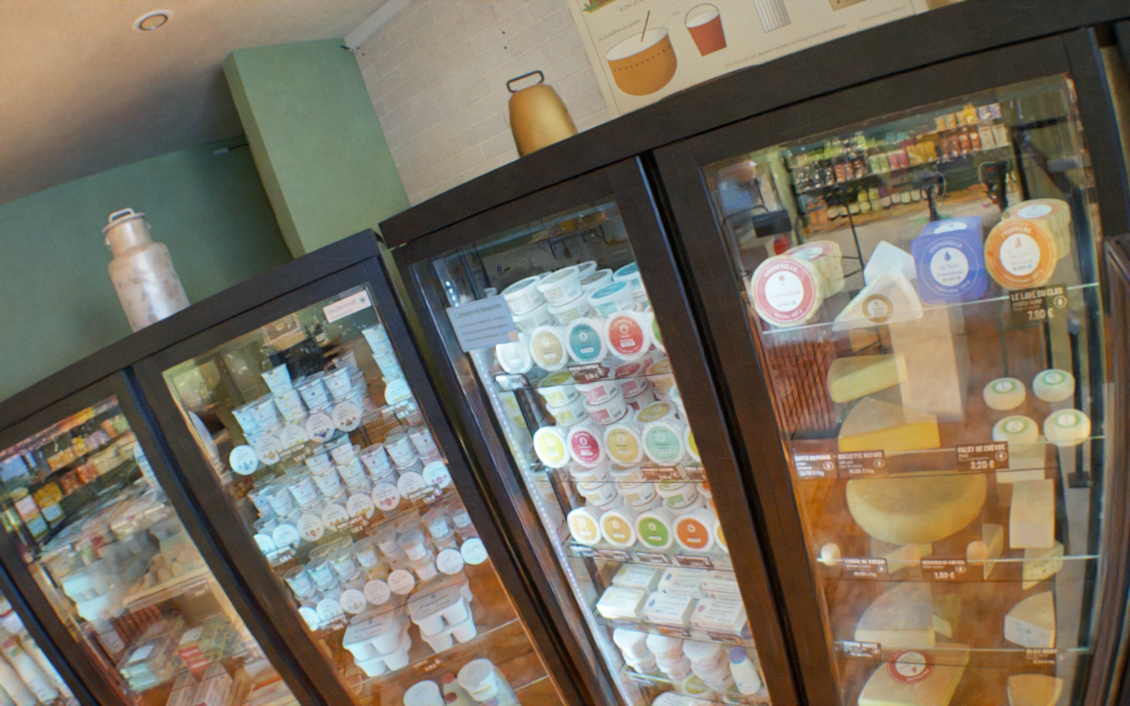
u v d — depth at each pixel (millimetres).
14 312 1929
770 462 967
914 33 610
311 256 1274
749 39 1412
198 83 1913
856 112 688
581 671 1547
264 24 1712
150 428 1238
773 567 1119
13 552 1169
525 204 1030
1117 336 497
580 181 953
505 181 1036
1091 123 531
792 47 1364
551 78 1775
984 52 573
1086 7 482
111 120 1807
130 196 2345
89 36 1224
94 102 1600
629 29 1571
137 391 1235
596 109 1740
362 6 1916
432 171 2193
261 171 1937
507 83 1403
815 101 711
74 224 2144
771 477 977
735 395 955
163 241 2458
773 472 971
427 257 1216
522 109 1389
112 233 1352
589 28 1632
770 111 800
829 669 1073
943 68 607
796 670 1177
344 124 2120
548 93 1390
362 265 1304
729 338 921
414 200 2304
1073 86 531
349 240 1289
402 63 2062
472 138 2032
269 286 1260
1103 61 528
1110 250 464
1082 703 778
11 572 1172
